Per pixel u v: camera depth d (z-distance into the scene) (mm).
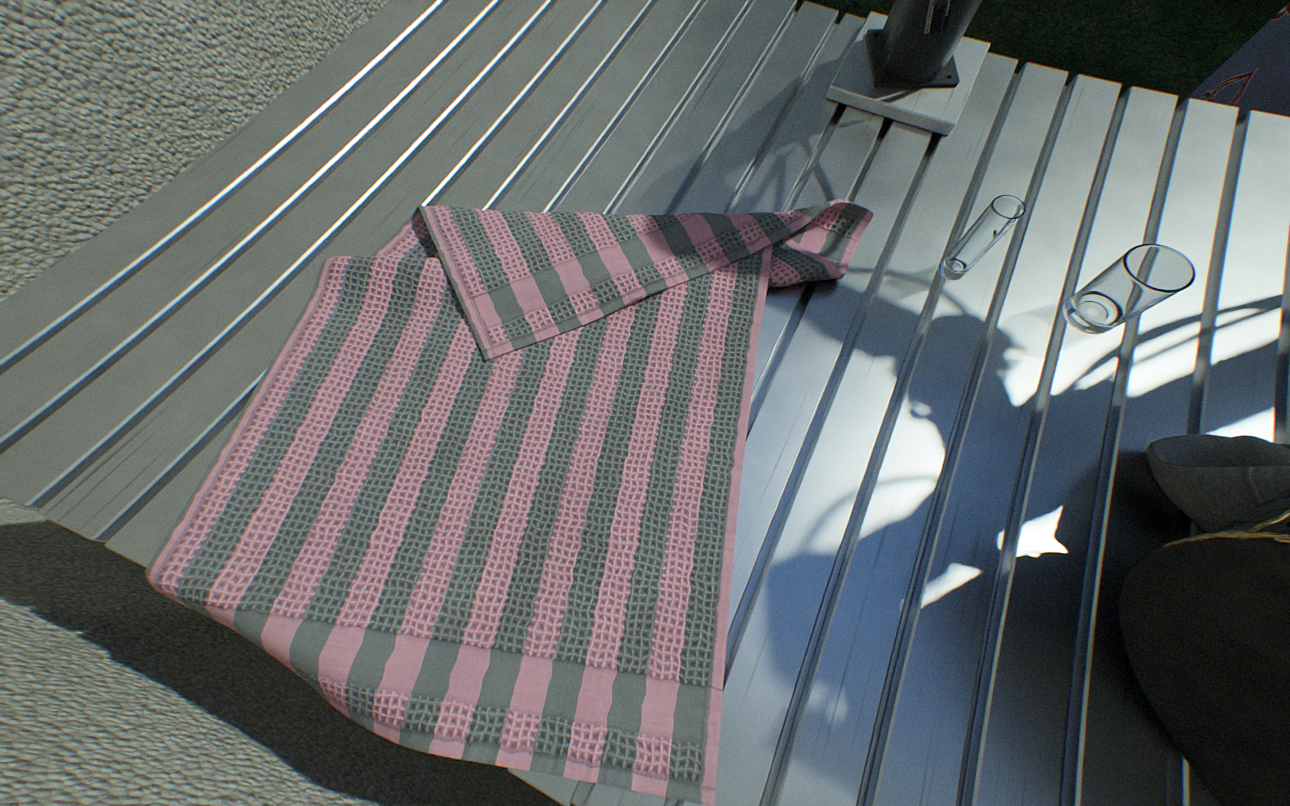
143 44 672
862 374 432
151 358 414
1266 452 366
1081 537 382
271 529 362
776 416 413
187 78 718
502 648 336
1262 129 552
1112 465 407
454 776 549
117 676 444
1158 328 457
